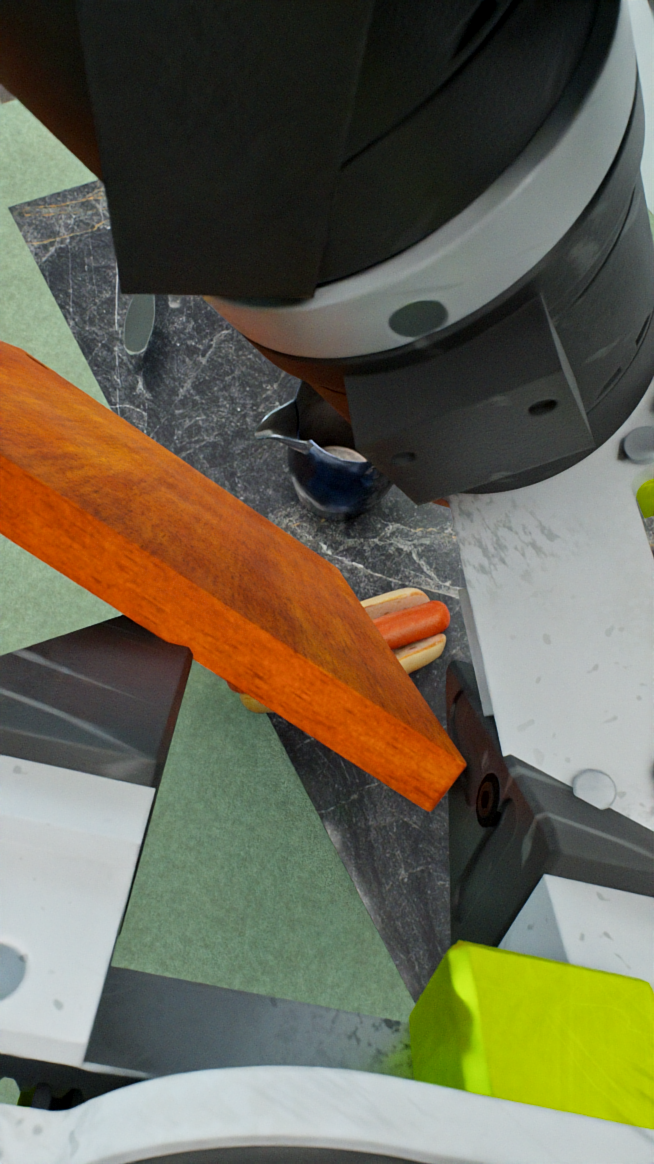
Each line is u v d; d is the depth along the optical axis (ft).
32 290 1.728
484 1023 0.235
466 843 0.403
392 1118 0.202
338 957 1.321
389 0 0.181
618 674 0.372
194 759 1.411
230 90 0.181
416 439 0.298
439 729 0.471
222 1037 0.254
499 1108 0.213
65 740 0.291
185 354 1.705
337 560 1.571
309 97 0.184
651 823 0.348
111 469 0.566
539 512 0.411
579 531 0.399
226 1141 0.197
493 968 0.252
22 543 0.387
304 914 1.339
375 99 0.199
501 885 0.352
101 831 0.277
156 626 0.399
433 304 0.266
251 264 0.238
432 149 0.218
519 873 0.338
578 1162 0.207
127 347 1.558
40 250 1.764
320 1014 0.270
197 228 0.222
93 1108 0.217
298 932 1.328
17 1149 0.214
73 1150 0.210
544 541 0.406
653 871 0.319
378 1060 0.262
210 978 1.291
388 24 0.185
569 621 0.389
